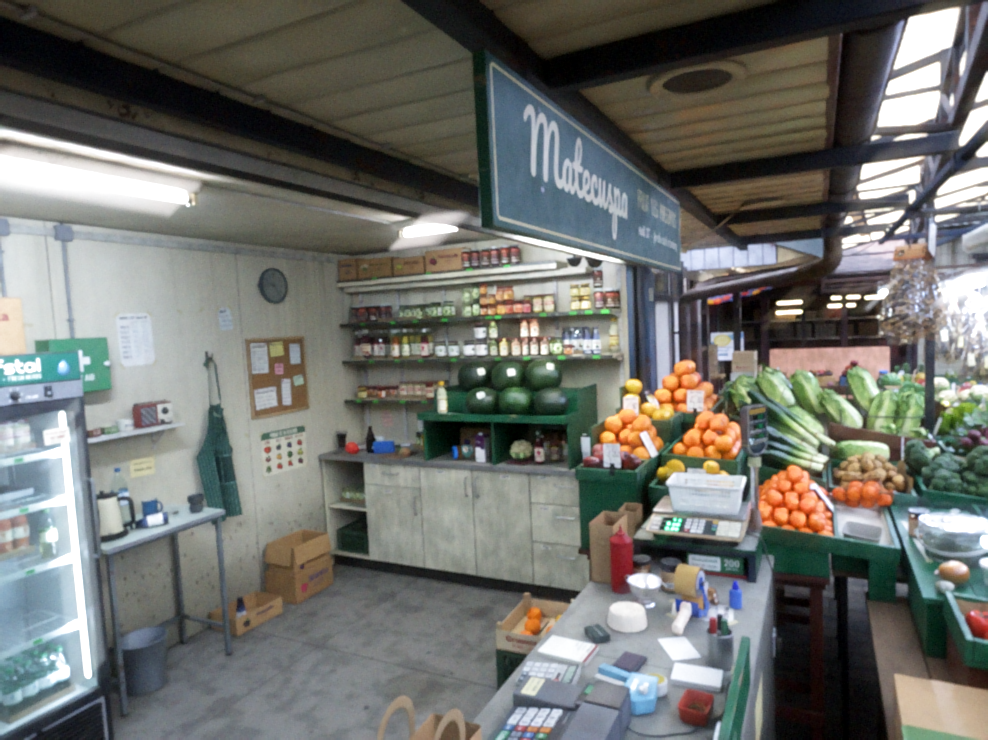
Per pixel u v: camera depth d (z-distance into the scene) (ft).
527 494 13.953
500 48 3.183
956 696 5.376
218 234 13.007
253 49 3.349
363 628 13.156
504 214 2.983
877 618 7.562
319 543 15.115
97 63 3.276
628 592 7.442
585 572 13.508
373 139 5.023
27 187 8.409
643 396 12.075
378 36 3.270
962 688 5.484
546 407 13.326
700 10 3.151
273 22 3.071
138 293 12.221
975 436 11.165
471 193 6.812
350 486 17.122
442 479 14.904
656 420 11.434
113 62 3.351
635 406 11.609
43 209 9.814
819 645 8.476
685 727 4.980
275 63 3.534
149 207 10.045
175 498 12.885
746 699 5.209
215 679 11.470
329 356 16.980
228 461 13.663
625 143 5.217
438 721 4.107
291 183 4.759
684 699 5.187
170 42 3.223
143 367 12.298
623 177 4.826
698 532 7.707
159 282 12.614
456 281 15.818
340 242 15.040
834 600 13.396
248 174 4.401
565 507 13.579
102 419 11.585
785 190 8.013
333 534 16.871
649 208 5.566
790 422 11.943
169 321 12.801
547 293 15.392
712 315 38.831
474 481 14.383
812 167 6.072
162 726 10.151
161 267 12.655
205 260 13.567
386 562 16.148
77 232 11.139
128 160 7.384
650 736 4.885
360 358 17.430
